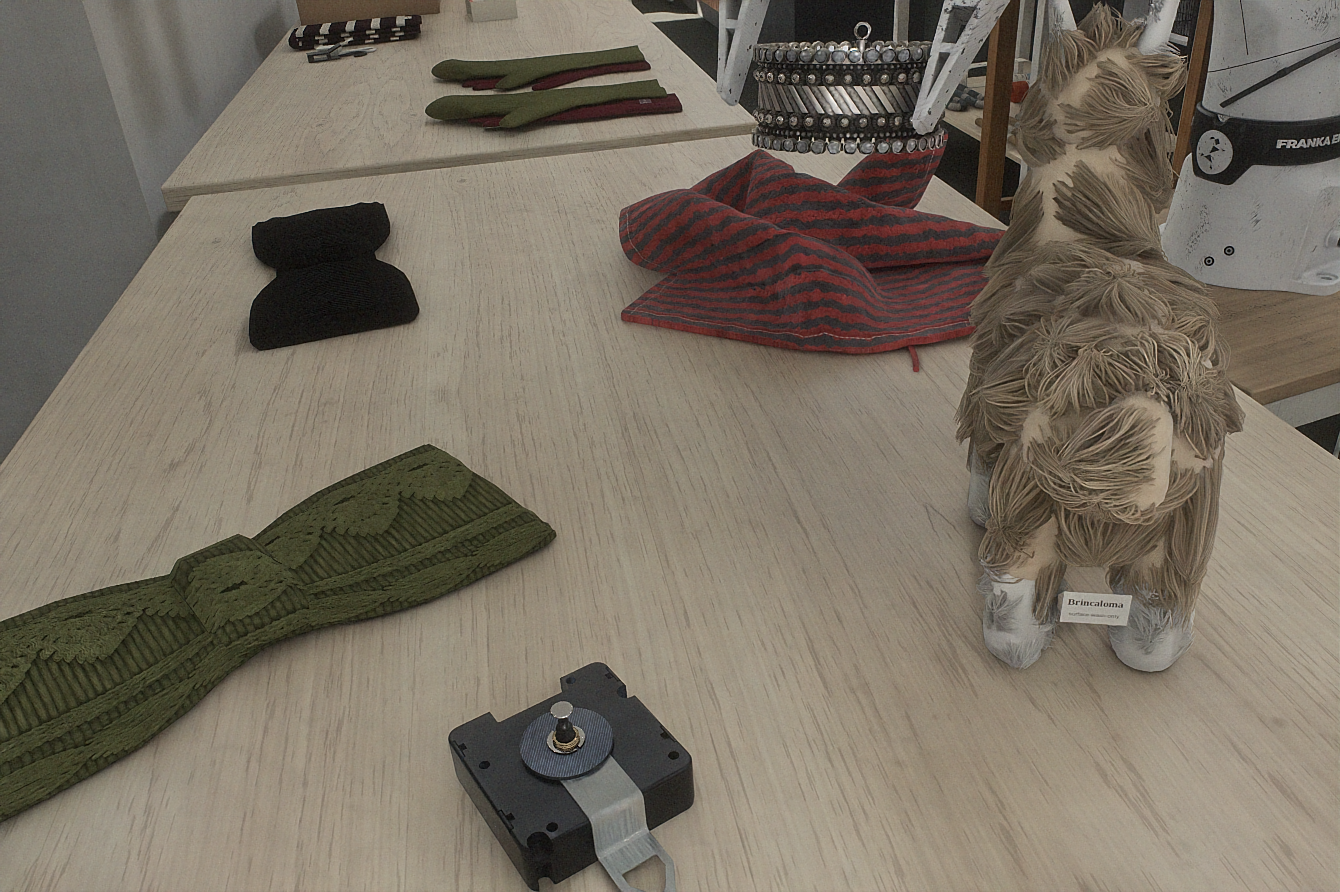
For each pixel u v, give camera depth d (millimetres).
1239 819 303
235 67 1608
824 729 342
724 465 485
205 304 701
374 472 477
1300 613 375
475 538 426
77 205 1106
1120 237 356
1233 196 918
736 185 716
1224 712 337
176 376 607
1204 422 289
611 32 1503
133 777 344
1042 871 292
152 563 448
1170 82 342
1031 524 325
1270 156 887
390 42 1555
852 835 307
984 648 370
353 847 315
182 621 391
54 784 335
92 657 376
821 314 575
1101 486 286
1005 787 318
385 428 537
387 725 357
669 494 467
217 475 508
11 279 1131
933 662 366
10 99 1047
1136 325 308
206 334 657
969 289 620
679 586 411
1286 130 874
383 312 644
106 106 1065
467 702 364
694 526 445
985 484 417
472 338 626
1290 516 424
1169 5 339
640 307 638
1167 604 331
